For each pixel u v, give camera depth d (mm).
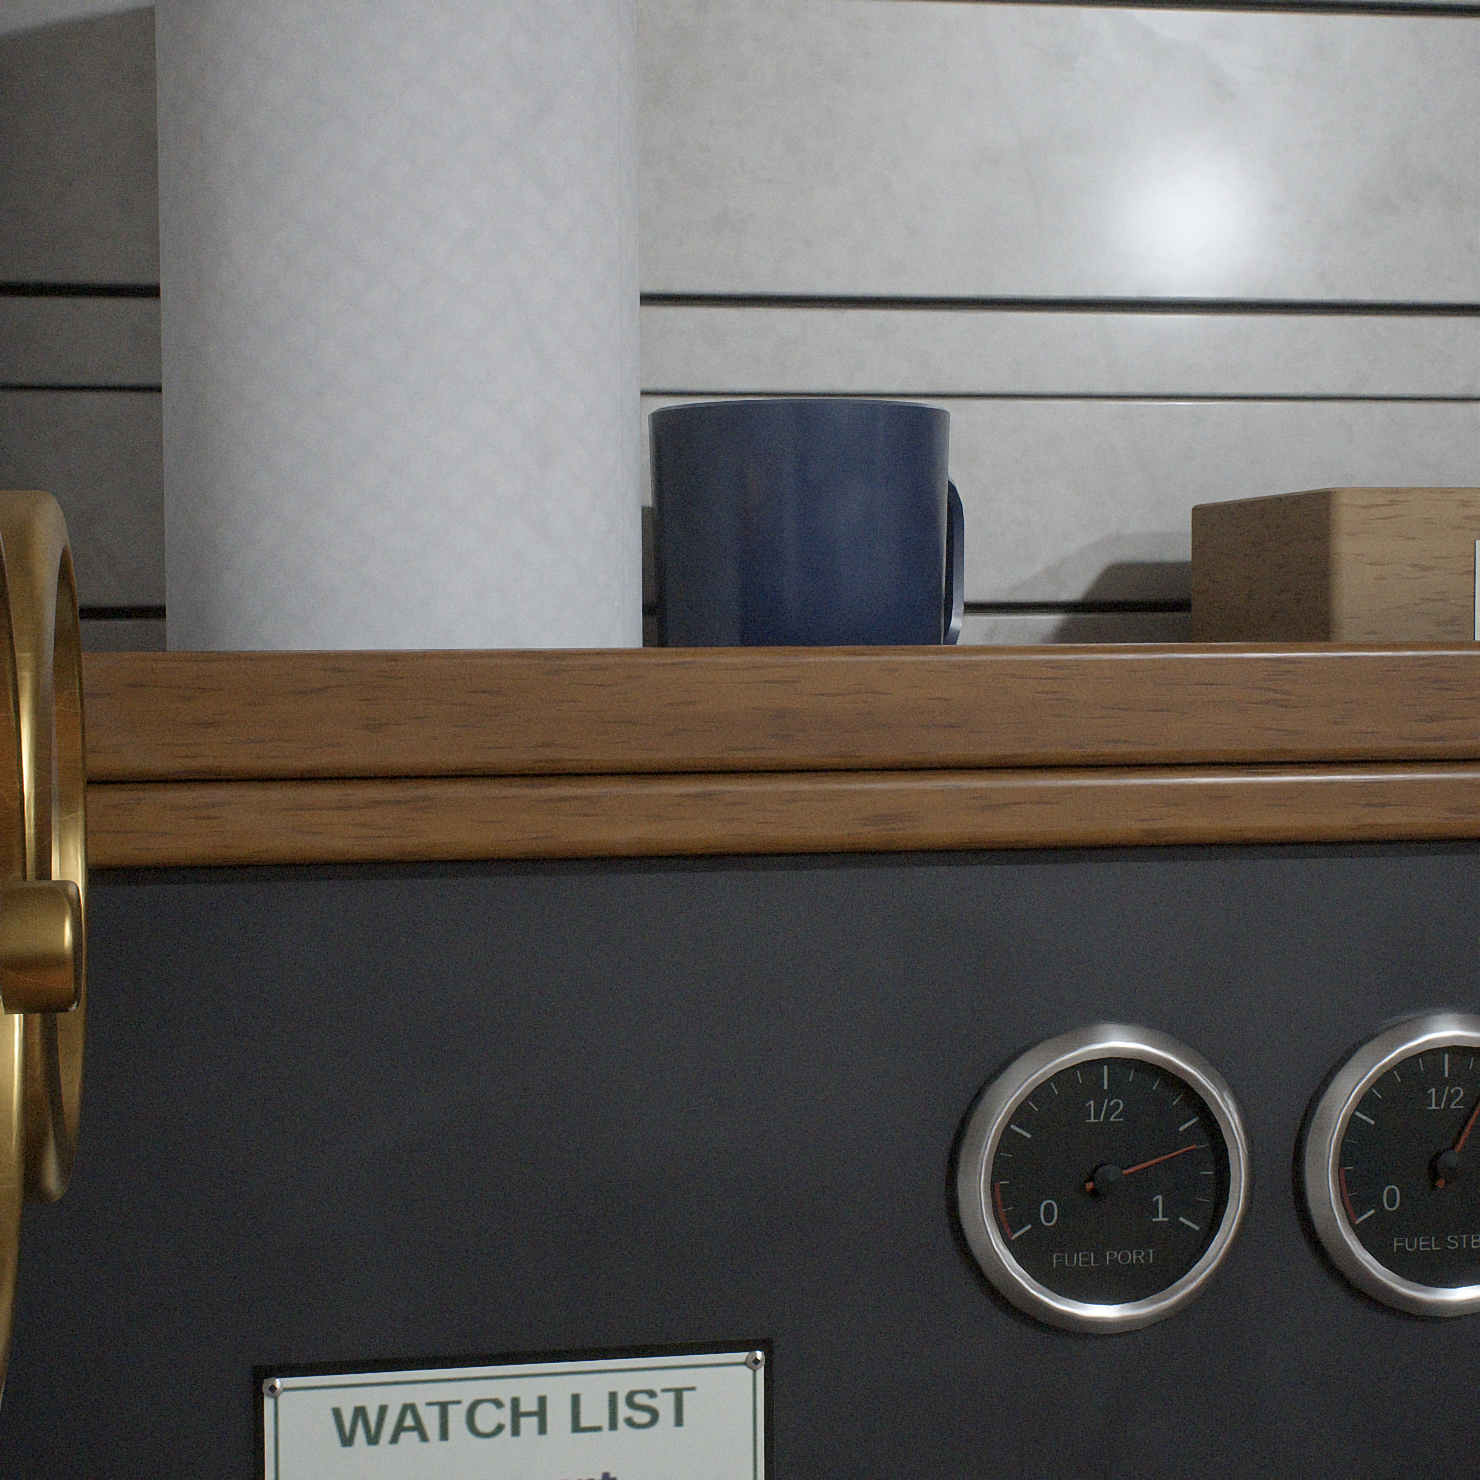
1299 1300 704
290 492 670
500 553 675
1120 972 692
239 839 640
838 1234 682
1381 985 705
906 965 682
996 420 856
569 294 685
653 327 836
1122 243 861
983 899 685
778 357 843
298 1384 658
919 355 851
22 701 458
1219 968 697
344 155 664
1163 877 693
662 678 657
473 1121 665
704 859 672
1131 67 859
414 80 663
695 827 659
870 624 721
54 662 558
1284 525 755
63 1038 554
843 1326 683
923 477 730
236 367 676
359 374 665
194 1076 653
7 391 804
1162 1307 689
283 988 656
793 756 663
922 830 669
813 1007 679
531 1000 666
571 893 667
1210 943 696
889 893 681
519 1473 668
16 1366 648
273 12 666
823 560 716
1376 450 878
